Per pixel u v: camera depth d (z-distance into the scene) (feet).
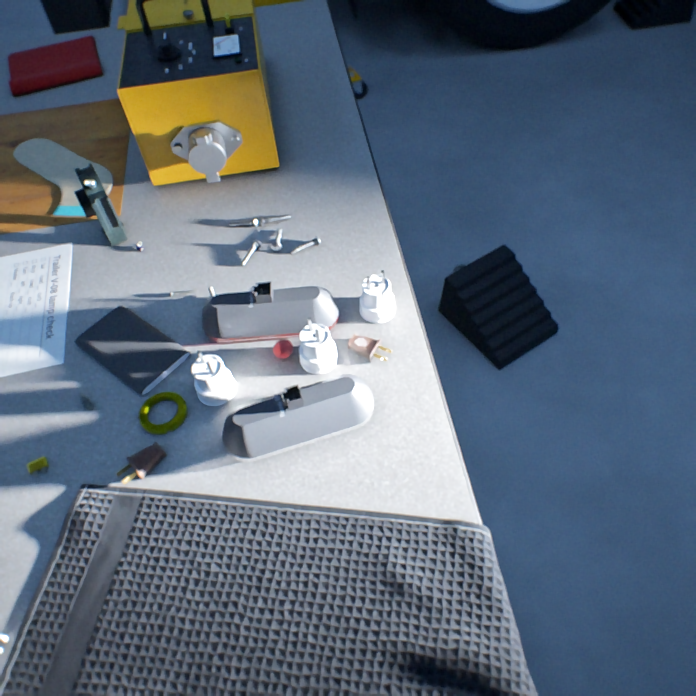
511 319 5.313
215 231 2.939
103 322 2.589
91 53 4.035
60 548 2.032
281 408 2.122
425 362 2.405
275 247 2.803
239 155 3.081
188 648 1.824
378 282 2.476
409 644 1.785
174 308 2.656
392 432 2.227
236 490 2.128
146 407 2.325
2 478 2.211
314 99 3.575
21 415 2.370
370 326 2.530
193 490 2.138
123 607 1.907
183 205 3.070
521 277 5.430
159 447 2.207
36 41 4.220
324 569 1.939
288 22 4.164
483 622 1.814
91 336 2.547
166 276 2.776
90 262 2.862
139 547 2.019
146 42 2.990
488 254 5.446
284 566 1.952
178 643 1.834
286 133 3.388
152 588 1.936
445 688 1.718
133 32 3.061
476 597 1.861
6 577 1.994
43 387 2.444
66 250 2.919
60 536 2.053
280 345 2.395
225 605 1.892
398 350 2.448
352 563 1.945
